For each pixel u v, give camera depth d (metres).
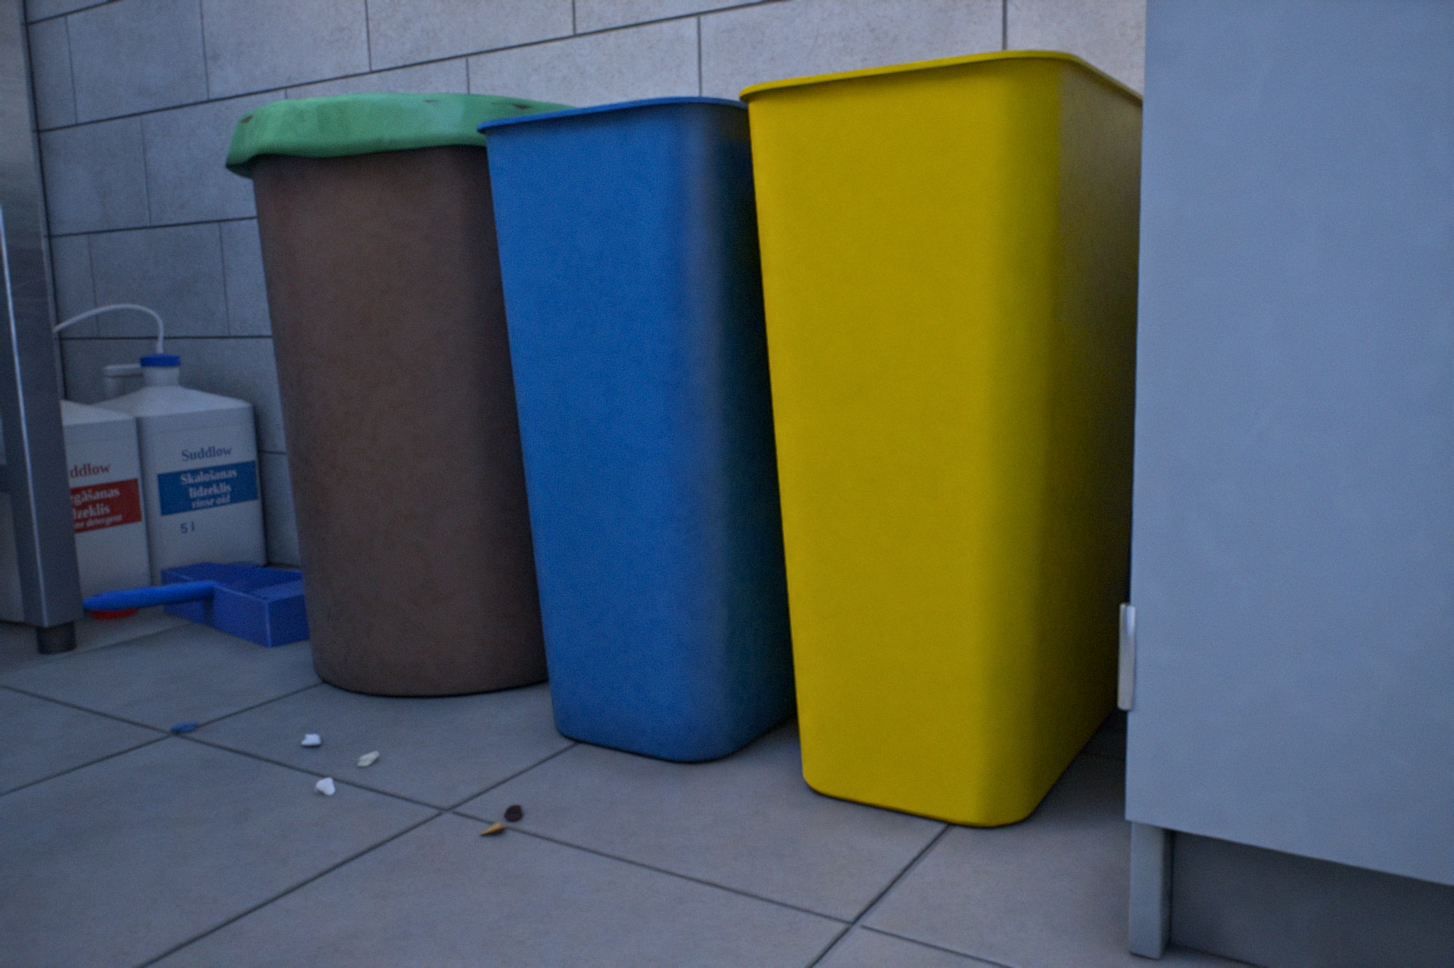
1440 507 0.484
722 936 0.628
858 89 0.693
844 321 0.724
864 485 0.738
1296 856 0.570
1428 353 0.479
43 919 0.664
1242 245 0.509
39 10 1.698
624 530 0.845
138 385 1.696
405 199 0.941
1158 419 0.538
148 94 1.593
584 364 0.837
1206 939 0.599
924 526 0.722
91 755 0.912
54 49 1.692
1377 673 0.505
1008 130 0.656
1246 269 0.510
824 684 0.779
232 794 0.830
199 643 1.215
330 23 1.395
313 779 0.853
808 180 0.719
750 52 1.110
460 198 0.951
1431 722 0.496
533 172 0.830
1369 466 0.495
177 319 1.627
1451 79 0.462
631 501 0.837
